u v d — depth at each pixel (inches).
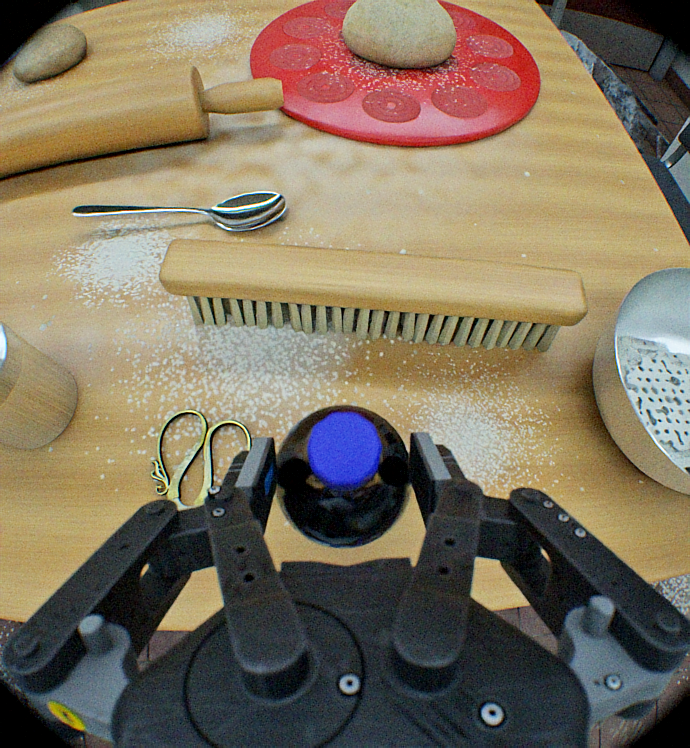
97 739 34.15
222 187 15.34
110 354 12.48
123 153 16.15
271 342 12.74
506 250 14.44
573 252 14.52
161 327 12.89
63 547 10.21
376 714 2.31
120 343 12.64
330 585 3.36
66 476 10.96
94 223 14.59
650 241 14.93
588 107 18.32
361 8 16.71
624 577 3.20
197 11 21.43
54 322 12.90
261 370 12.36
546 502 4.28
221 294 10.86
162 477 10.88
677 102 79.57
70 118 13.74
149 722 2.20
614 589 3.09
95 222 14.61
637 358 12.13
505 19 21.75
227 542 3.55
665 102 78.85
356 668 2.63
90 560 3.53
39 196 15.20
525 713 2.24
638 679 2.54
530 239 14.68
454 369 12.55
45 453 11.19
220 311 12.24
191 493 10.92
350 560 10.37
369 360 12.60
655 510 10.95
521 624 40.19
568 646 3.03
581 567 3.36
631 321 12.27
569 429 11.87
